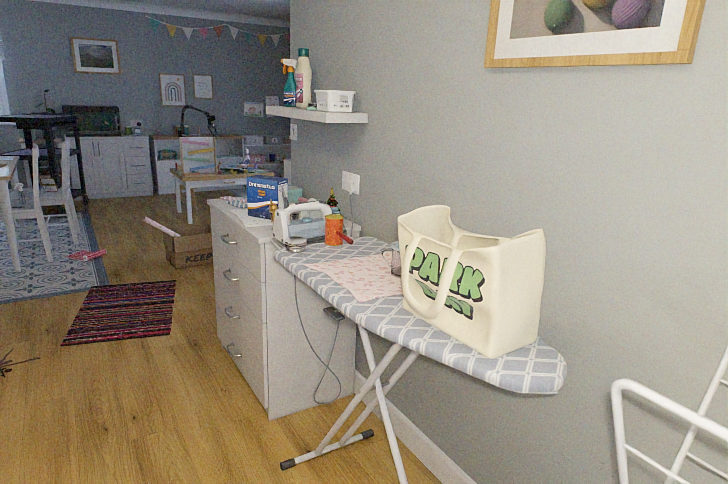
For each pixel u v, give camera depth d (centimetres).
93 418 217.0
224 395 236.5
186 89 683.2
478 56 147.4
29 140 564.4
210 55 687.6
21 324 298.0
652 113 106.4
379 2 186.9
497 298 99.4
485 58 141.8
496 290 98.7
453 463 181.6
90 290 348.2
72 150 561.8
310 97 229.1
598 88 116.3
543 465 145.2
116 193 636.5
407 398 204.1
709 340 102.3
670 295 107.9
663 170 105.9
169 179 663.5
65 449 198.1
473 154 154.2
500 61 137.2
